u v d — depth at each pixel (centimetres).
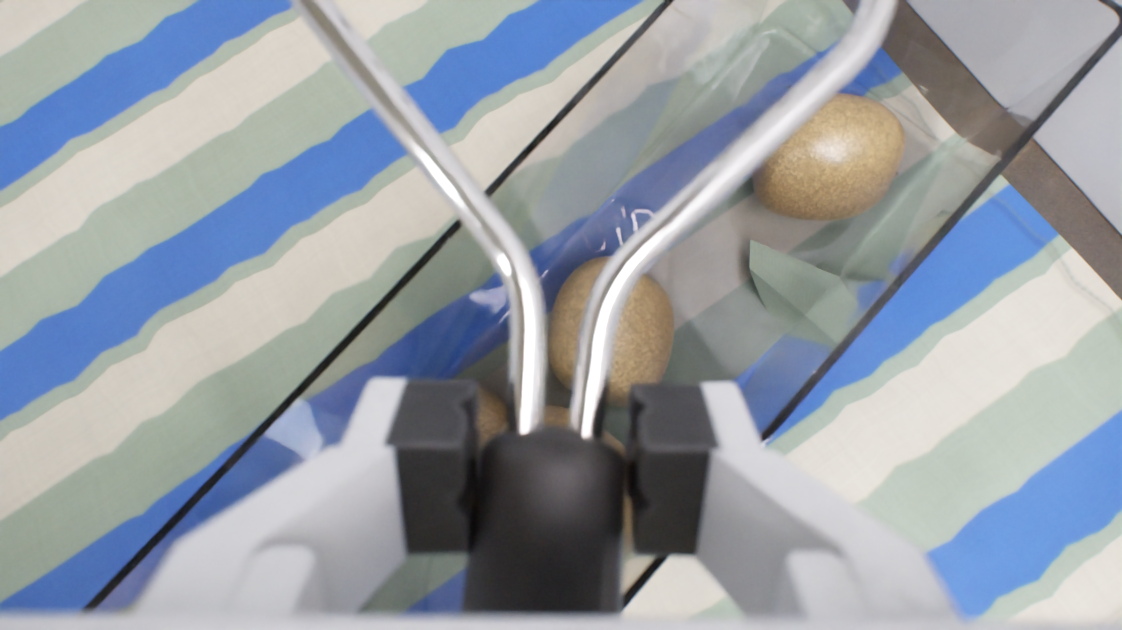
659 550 9.2
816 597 6.4
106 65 30.4
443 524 9.0
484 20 29.8
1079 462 25.3
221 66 30.1
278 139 29.3
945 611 6.3
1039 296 26.5
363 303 27.8
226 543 6.8
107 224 28.6
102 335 28.1
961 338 26.3
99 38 30.6
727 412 9.1
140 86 30.1
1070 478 25.2
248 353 27.6
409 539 9.1
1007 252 26.8
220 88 29.9
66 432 27.4
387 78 9.5
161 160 29.4
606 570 9.0
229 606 6.2
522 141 28.3
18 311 28.5
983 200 27.3
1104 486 25.1
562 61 29.3
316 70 29.8
